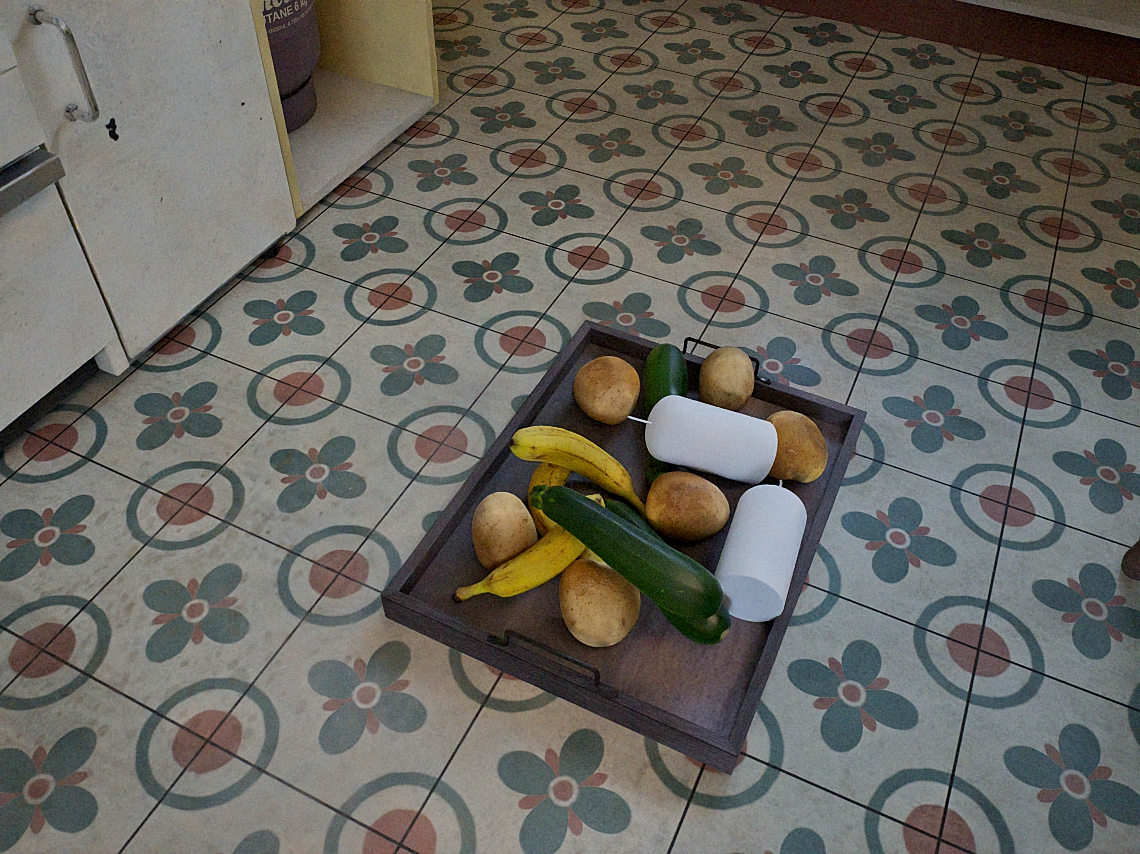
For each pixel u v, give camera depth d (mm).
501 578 858
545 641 881
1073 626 917
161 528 979
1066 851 765
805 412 1092
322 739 822
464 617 897
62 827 763
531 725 836
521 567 854
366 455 1056
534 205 1411
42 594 919
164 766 802
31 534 970
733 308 1250
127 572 940
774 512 904
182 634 892
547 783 799
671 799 792
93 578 934
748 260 1325
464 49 1777
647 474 1002
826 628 911
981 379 1163
